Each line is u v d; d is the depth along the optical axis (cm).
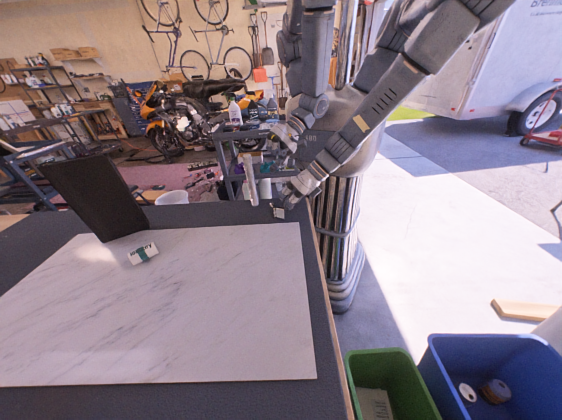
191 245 52.7
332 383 28.2
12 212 240.4
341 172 73.8
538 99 298.5
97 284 44.5
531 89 301.2
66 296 42.5
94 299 41.4
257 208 65.5
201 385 29.0
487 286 123.9
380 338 104.6
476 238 156.6
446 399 65.8
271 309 37.1
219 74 470.0
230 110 164.8
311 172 51.1
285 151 59.9
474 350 77.4
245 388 28.4
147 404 27.7
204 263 47.4
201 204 69.9
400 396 78.4
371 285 129.7
